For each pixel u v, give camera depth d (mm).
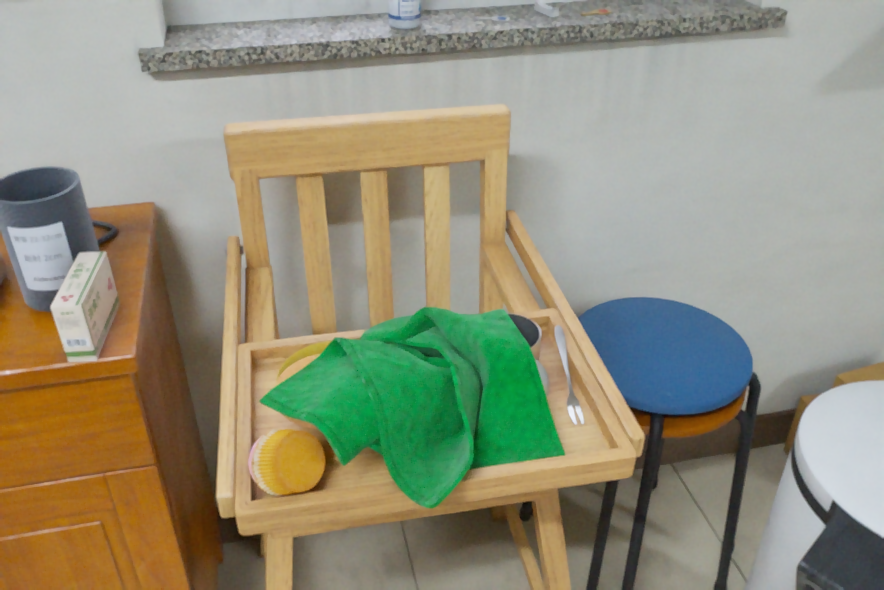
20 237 886
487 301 1198
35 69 1055
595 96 1261
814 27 1283
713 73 1286
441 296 1194
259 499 743
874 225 1543
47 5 1018
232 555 1568
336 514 729
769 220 1477
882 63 1349
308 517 724
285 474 711
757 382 1295
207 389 1396
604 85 1254
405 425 748
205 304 1304
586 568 1545
